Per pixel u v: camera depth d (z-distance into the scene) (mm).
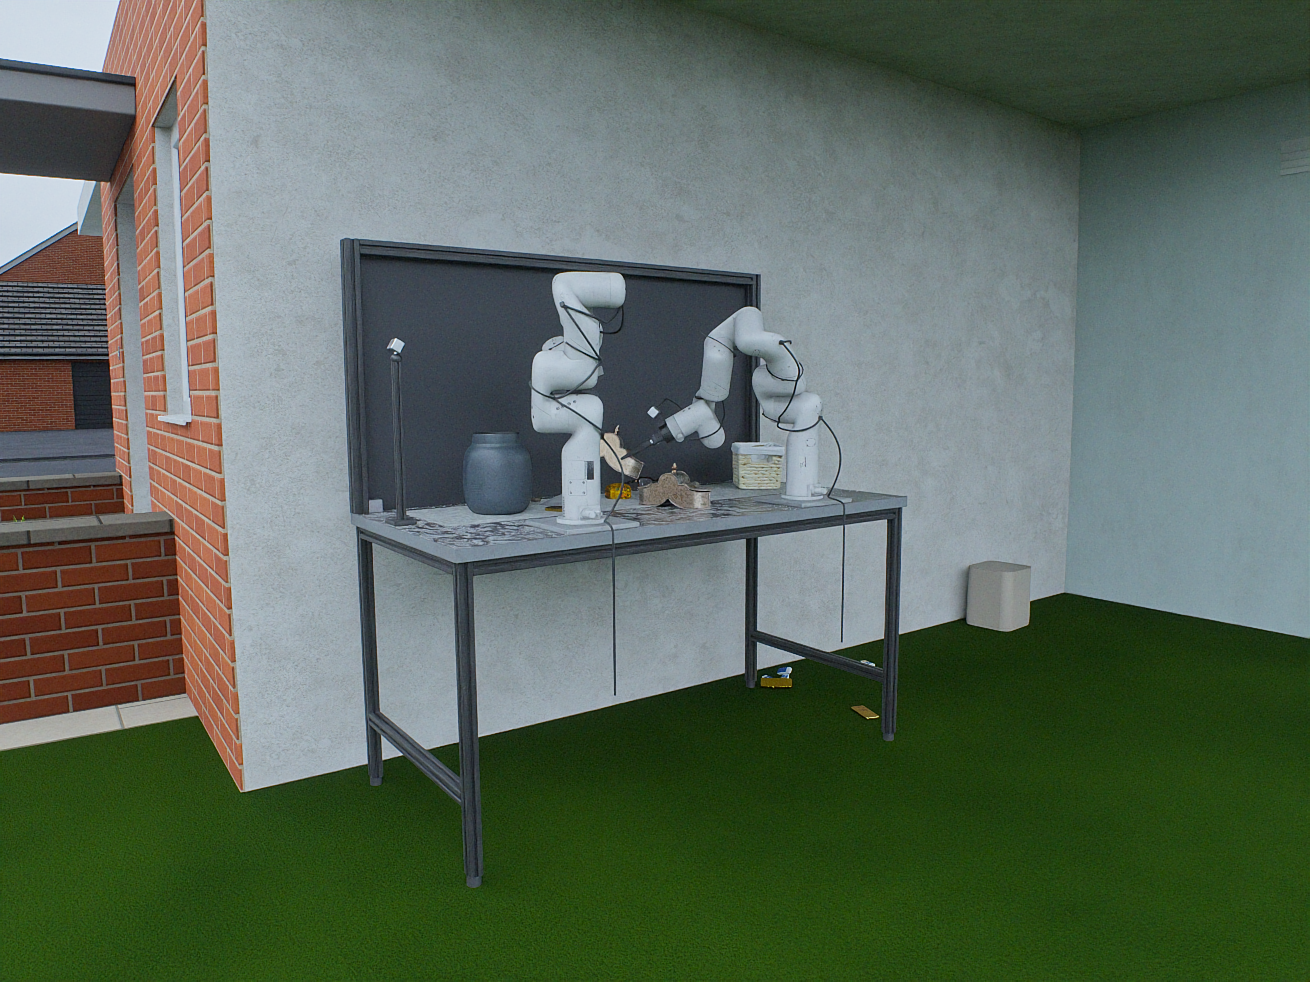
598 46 2969
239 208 2384
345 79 2512
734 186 3351
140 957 1760
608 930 1876
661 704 3246
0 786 2528
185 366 3271
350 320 2426
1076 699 3239
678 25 3145
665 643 3347
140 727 3006
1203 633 4072
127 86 3498
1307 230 3842
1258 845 2163
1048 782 2558
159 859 2146
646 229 3142
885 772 2649
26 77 3298
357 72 2529
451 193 2724
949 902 1963
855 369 3809
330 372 2563
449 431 2664
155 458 3617
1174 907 1913
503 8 2765
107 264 5016
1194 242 4240
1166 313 4375
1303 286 3873
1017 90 4053
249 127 2379
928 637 4080
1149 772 2606
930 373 4098
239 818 2366
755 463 3005
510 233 2848
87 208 6431
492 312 2712
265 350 2456
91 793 2498
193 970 1724
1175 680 3425
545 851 2207
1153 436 4472
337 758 2668
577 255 2994
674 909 1953
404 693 2774
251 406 2448
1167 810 2365
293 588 2554
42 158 4120
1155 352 4434
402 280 2541
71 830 2279
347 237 2557
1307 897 1927
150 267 3390
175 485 3165
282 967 1742
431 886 2046
